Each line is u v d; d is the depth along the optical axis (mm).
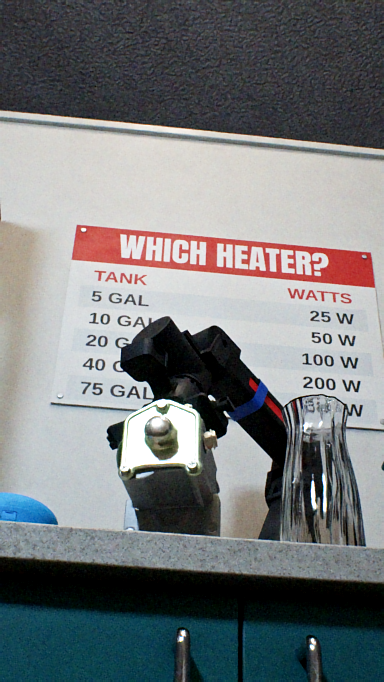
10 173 1839
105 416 1518
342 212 1874
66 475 1444
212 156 1935
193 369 1209
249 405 1309
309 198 1888
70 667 672
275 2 2429
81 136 1929
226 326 1654
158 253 1743
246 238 1800
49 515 780
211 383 1290
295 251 1785
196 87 2646
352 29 2485
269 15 2459
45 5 2451
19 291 1658
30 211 1782
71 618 694
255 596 721
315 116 2715
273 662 691
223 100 2679
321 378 1606
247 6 2440
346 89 2638
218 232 1801
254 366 1606
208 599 716
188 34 2511
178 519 837
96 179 1855
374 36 2500
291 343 1646
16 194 1805
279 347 1638
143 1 2436
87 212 1796
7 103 2704
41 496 1417
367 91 2641
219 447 1505
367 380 1614
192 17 2470
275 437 1346
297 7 2438
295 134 2769
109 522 1403
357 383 1608
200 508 839
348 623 716
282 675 685
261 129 2758
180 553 710
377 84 2621
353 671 693
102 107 2709
